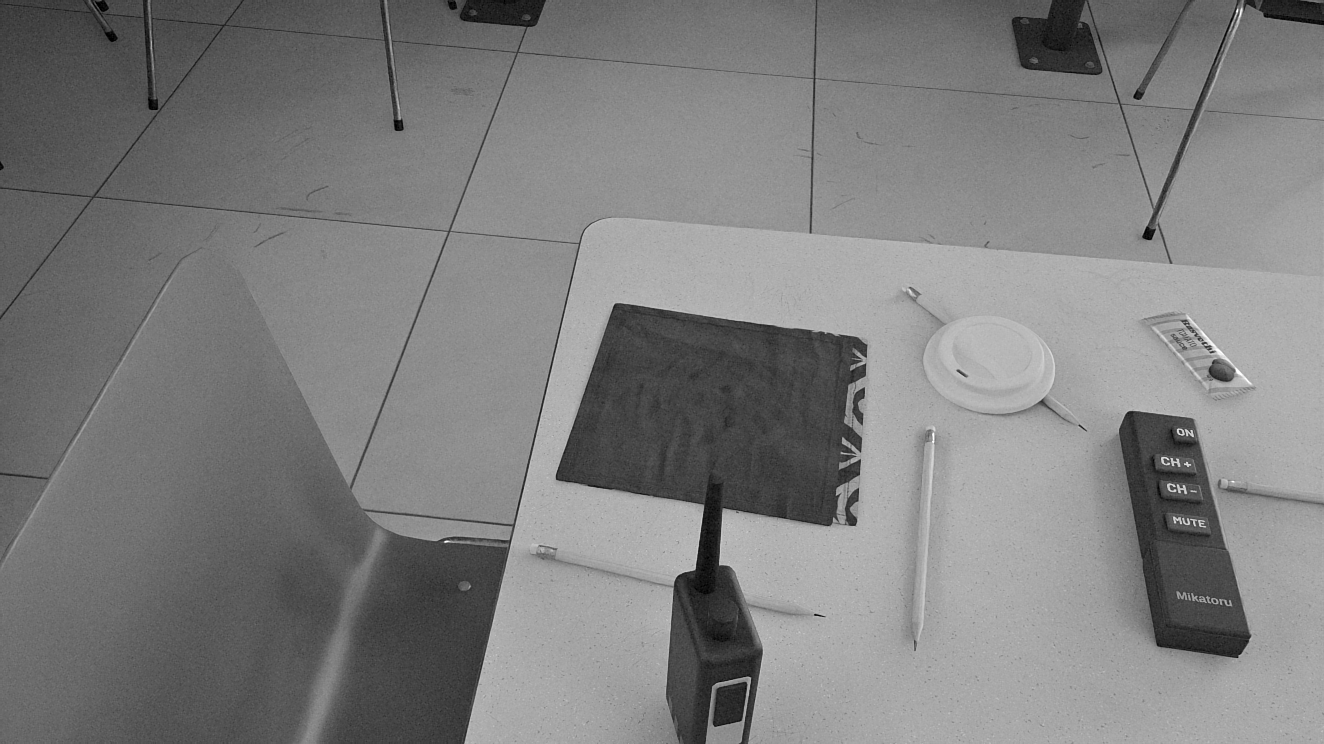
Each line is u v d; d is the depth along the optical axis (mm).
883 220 2305
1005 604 766
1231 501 837
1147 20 2931
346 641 1050
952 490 833
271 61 2630
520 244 2205
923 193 2374
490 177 2354
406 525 1727
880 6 2933
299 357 1968
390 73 2401
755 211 2309
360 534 1112
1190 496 802
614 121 2517
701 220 2281
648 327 939
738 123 2531
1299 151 2535
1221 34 2893
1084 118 2598
